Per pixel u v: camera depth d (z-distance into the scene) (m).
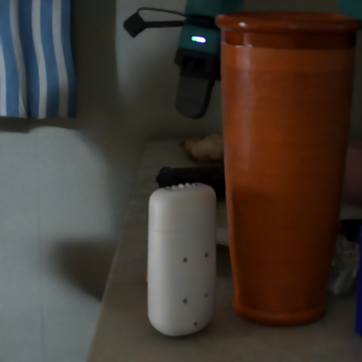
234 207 0.932
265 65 0.868
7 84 1.768
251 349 0.885
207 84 1.262
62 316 1.974
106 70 1.854
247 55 0.876
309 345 0.894
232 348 0.888
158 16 1.828
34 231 1.932
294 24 0.847
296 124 0.877
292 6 1.819
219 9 1.249
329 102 0.881
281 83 0.867
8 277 1.956
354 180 1.382
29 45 1.761
